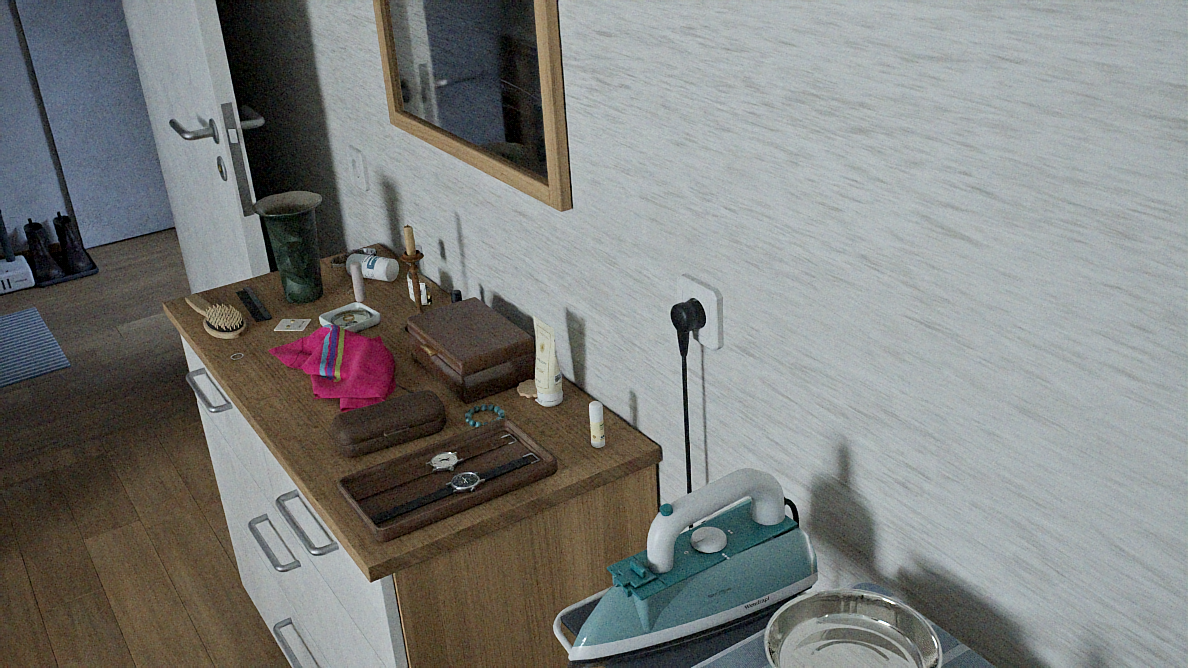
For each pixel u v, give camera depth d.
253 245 2.385
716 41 1.265
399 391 1.822
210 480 3.099
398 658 1.520
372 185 2.341
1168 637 0.981
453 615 1.543
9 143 4.419
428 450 1.629
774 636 1.127
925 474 1.181
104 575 2.755
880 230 1.133
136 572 2.757
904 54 1.041
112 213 4.698
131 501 3.032
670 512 1.147
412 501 1.531
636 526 1.675
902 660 1.115
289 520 1.655
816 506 1.360
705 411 1.508
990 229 1.016
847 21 1.089
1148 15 0.835
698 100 1.324
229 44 2.942
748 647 1.146
